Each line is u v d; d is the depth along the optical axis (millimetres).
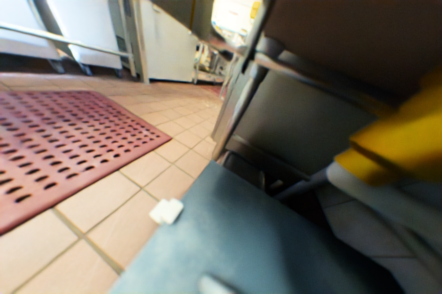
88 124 476
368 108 111
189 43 1430
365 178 127
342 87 111
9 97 438
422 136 92
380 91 246
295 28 160
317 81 116
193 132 756
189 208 136
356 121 288
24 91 495
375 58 144
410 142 97
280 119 366
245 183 203
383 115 109
